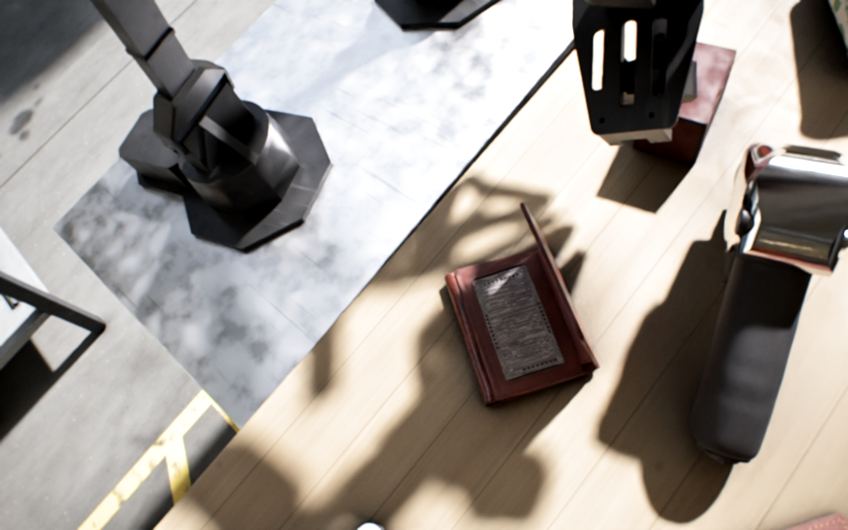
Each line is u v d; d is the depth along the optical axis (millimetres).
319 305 634
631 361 391
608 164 458
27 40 2405
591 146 469
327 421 428
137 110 2009
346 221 672
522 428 391
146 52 495
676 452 361
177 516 426
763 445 351
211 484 430
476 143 672
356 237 659
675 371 382
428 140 692
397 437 410
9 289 1346
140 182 774
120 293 713
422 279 457
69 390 1581
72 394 1573
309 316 632
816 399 353
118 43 2214
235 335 645
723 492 346
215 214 715
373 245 649
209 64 591
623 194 444
